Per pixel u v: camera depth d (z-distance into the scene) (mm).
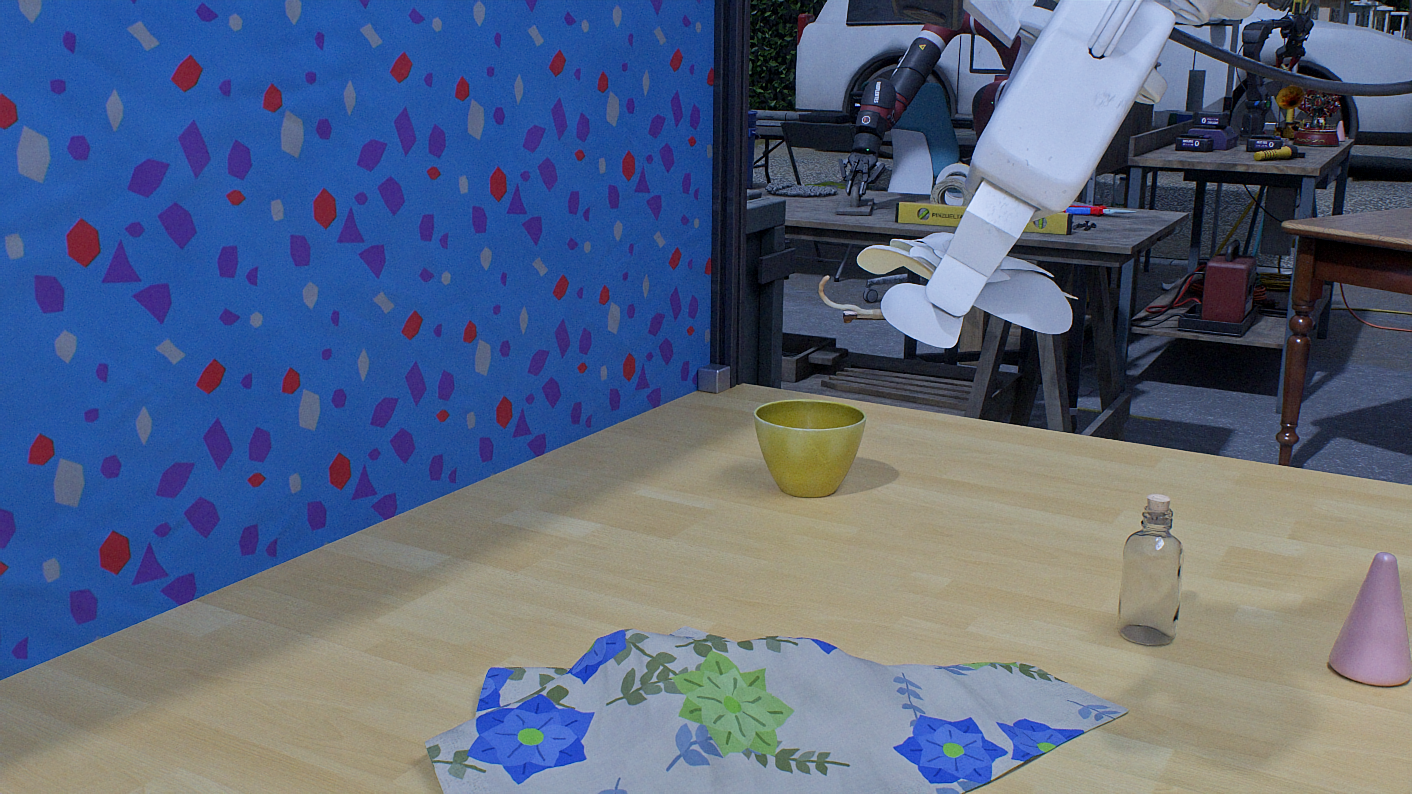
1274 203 6252
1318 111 5498
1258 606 1016
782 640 846
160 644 933
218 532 1017
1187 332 5029
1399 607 889
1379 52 9324
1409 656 894
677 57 1469
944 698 842
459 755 771
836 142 7273
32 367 869
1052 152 436
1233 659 929
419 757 793
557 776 762
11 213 842
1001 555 1109
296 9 1013
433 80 1149
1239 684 894
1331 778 781
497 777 759
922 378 4001
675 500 1229
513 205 1263
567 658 920
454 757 770
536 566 1076
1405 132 9407
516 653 926
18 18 829
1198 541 1145
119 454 933
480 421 1265
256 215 1007
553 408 1361
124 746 801
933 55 4032
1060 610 1005
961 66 10536
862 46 10856
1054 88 435
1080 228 3554
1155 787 770
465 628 964
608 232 1402
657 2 1421
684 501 1227
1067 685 887
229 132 976
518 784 755
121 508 941
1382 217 4149
